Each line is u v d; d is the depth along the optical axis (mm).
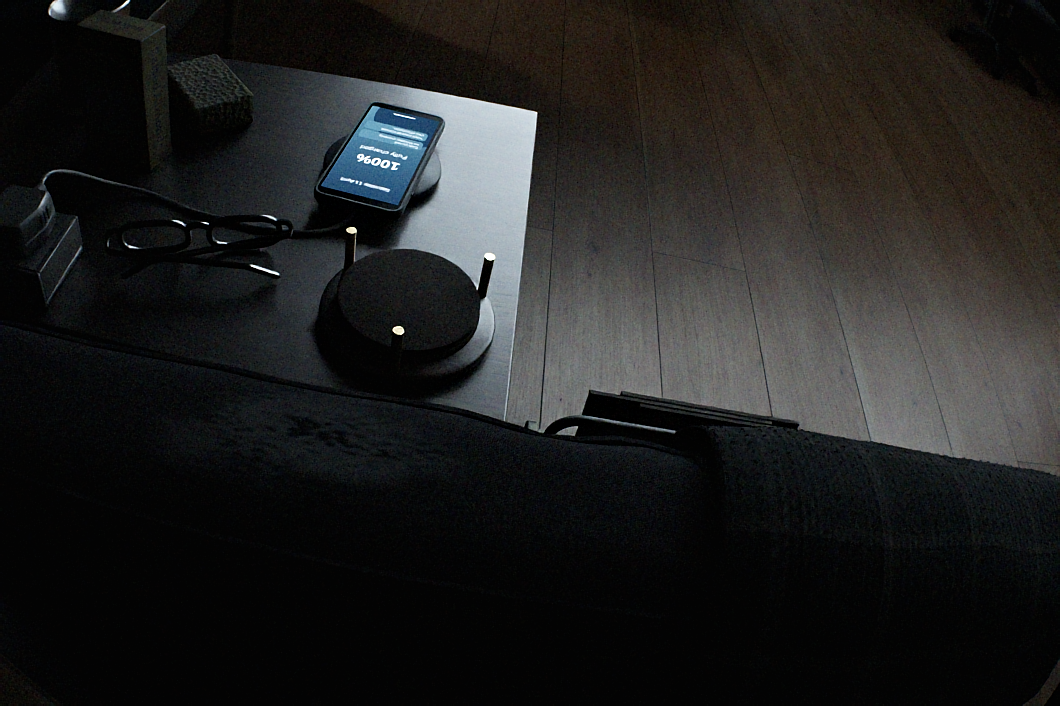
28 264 485
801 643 350
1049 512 408
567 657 381
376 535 372
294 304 550
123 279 538
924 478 412
